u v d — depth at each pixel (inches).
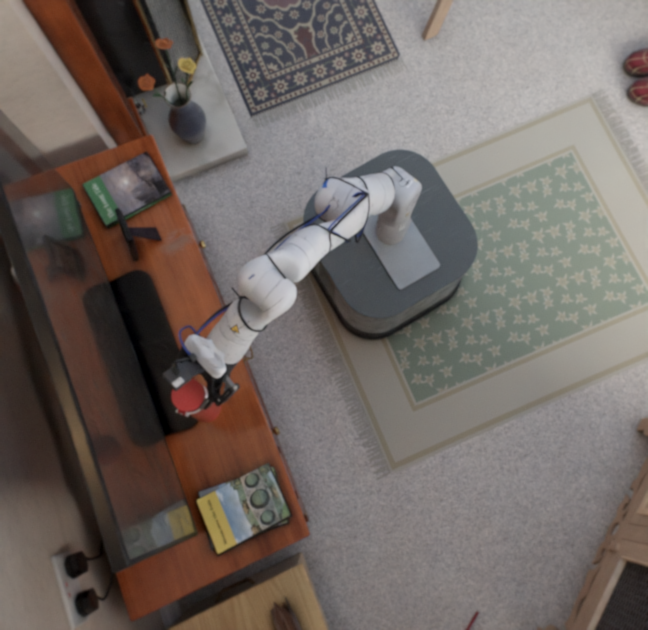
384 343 88.07
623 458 85.32
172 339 65.10
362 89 96.91
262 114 95.68
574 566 82.30
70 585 54.76
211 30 98.70
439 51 98.43
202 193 92.90
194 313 66.29
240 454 63.19
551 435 85.83
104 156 70.02
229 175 93.58
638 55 96.19
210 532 60.51
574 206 92.86
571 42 98.91
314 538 82.57
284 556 82.06
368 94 96.74
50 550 54.78
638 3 100.39
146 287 66.27
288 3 99.63
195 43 92.35
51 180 58.60
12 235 43.38
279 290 43.23
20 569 49.15
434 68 97.80
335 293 81.85
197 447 63.29
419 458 84.79
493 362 87.67
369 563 82.00
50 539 55.51
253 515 60.88
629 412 86.66
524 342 88.34
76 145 72.21
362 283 77.70
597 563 76.02
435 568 81.98
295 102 96.30
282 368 87.36
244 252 91.00
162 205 68.88
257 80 96.74
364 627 80.40
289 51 97.86
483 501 83.84
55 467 62.06
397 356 87.69
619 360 87.96
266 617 65.14
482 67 97.90
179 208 68.83
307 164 94.13
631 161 94.72
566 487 84.39
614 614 71.70
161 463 55.60
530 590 81.60
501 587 81.62
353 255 78.48
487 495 84.01
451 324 88.78
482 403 86.41
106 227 68.24
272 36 98.37
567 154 94.64
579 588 81.76
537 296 89.82
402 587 81.44
